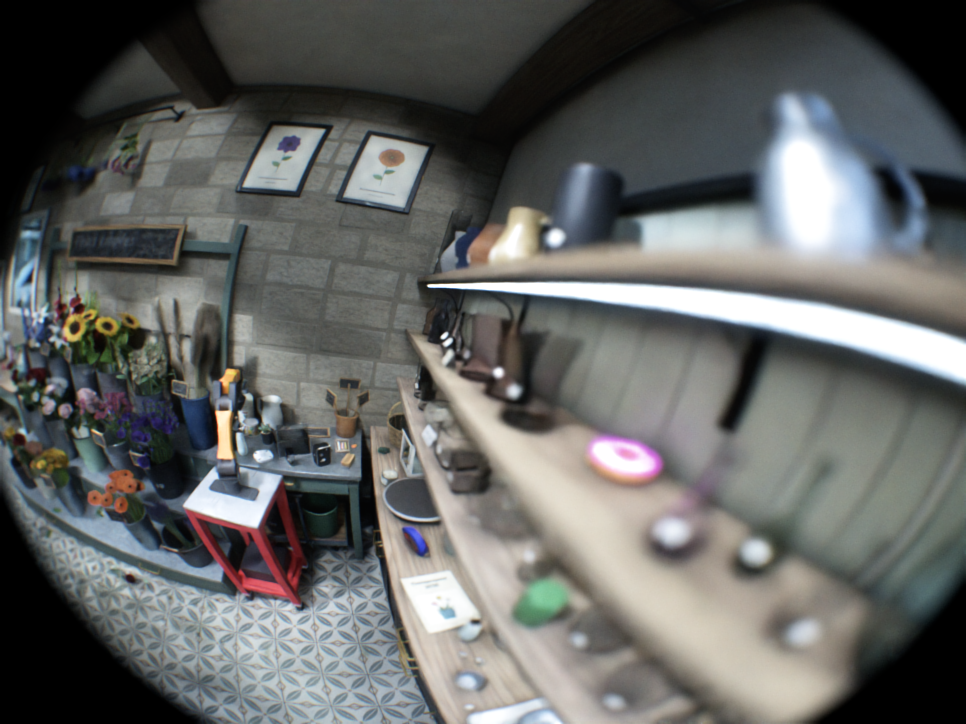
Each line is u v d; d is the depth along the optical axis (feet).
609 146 2.104
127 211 1.774
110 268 1.936
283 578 2.169
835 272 0.281
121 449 1.771
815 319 0.393
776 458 0.814
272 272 3.674
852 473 0.506
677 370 1.352
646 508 0.942
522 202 3.632
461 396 1.919
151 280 2.580
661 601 0.467
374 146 3.579
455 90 3.163
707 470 1.086
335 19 0.994
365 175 3.730
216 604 1.585
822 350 0.719
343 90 2.870
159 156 1.693
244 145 2.592
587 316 2.043
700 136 1.254
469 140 4.169
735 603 0.403
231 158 2.588
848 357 0.618
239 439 2.916
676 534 0.615
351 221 3.958
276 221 3.436
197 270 3.031
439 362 2.769
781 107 0.366
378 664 1.854
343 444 4.233
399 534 2.603
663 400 1.398
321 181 3.508
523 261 1.311
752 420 0.955
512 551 1.582
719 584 0.498
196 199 2.570
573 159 2.627
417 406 3.816
